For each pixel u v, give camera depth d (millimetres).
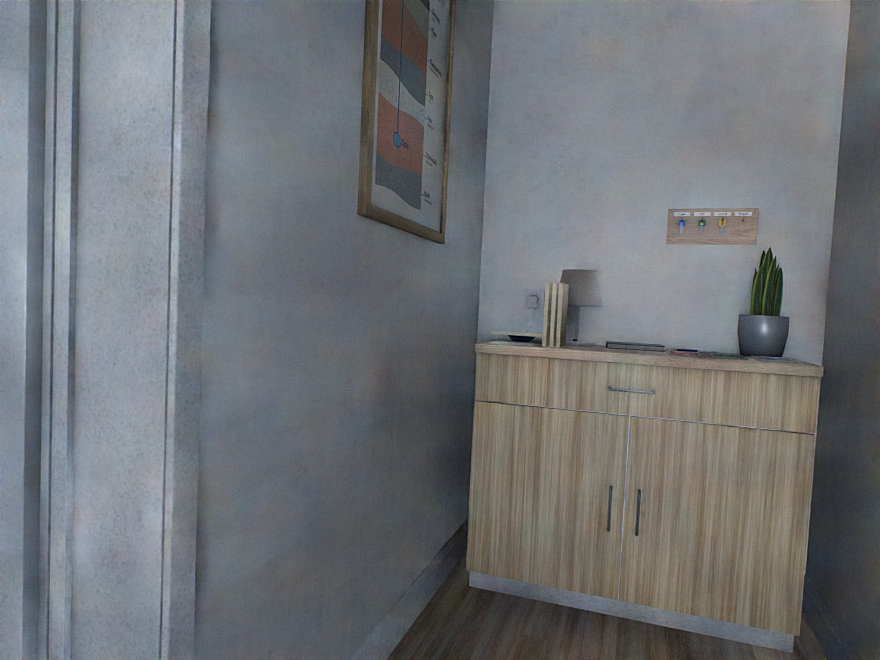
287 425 1078
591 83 2151
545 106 2207
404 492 1665
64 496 840
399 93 1436
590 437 1826
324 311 1180
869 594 1458
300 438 1123
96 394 830
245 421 960
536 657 1634
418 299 1679
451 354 2012
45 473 886
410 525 1728
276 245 1012
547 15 2194
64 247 825
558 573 1872
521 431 1896
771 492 1668
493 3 2255
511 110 2249
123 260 806
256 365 979
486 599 1946
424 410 1784
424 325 1739
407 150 1505
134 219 798
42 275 873
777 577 1669
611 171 2138
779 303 1899
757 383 1671
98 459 832
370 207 1301
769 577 1676
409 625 1749
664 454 1757
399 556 1658
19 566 873
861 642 1488
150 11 778
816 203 1932
